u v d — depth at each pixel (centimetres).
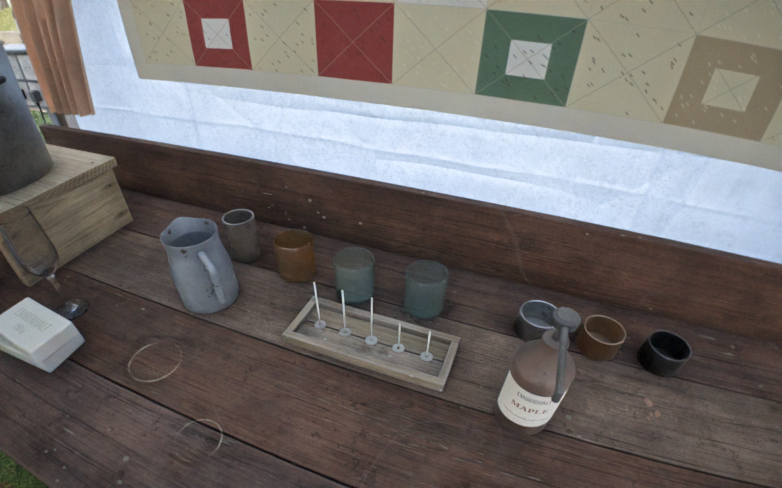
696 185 68.0
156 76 85.7
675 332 67.9
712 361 62.5
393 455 50.2
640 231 77.2
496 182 81.5
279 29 69.5
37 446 48.0
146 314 68.7
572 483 47.3
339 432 52.6
